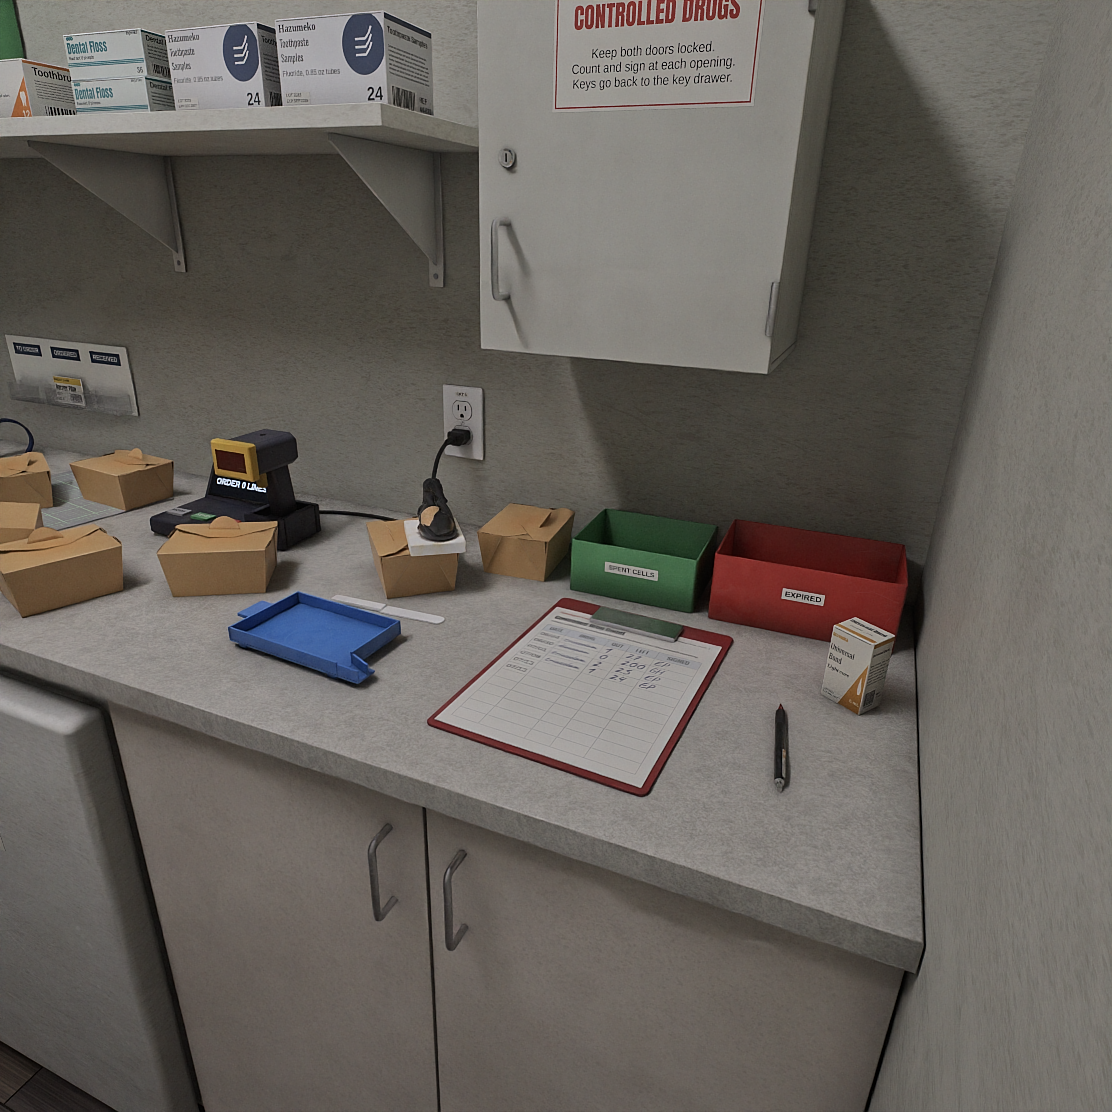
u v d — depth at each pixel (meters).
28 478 1.237
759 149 0.706
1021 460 0.522
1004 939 0.358
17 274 1.482
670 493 1.109
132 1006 1.049
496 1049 0.810
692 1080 0.707
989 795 0.436
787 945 0.609
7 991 1.212
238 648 0.874
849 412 0.975
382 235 1.146
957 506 0.797
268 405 1.349
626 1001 0.705
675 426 1.071
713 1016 0.668
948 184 0.852
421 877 0.760
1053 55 0.725
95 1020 1.115
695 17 0.689
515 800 0.652
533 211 0.808
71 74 1.027
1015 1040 0.317
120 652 0.859
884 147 0.863
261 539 1.010
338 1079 0.964
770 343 0.761
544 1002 0.752
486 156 0.807
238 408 1.379
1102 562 0.321
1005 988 0.343
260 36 0.909
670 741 0.728
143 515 1.261
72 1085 1.287
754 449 1.039
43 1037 1.220
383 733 0.734
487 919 0.742
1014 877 0.360
